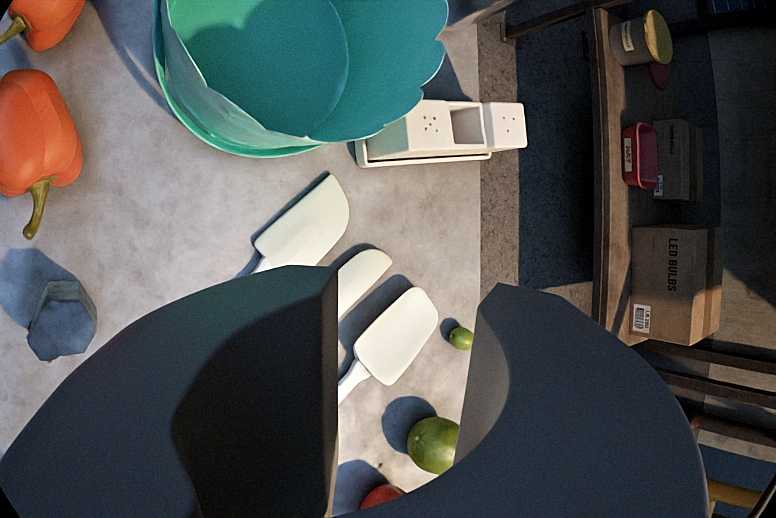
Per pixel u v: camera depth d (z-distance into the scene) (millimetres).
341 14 407
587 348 70
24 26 246
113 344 59
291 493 92
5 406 286
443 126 389
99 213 325
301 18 391
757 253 1087
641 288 1083
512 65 1288
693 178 1104
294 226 399
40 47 268
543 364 63
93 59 310
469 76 495
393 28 367
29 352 299
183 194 358
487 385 75
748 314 1113
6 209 285
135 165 336
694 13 1159
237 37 365
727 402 1159
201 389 57
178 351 59
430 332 469
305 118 404
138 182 339
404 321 457
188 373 55
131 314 342
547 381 58
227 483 66
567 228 1447
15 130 229
